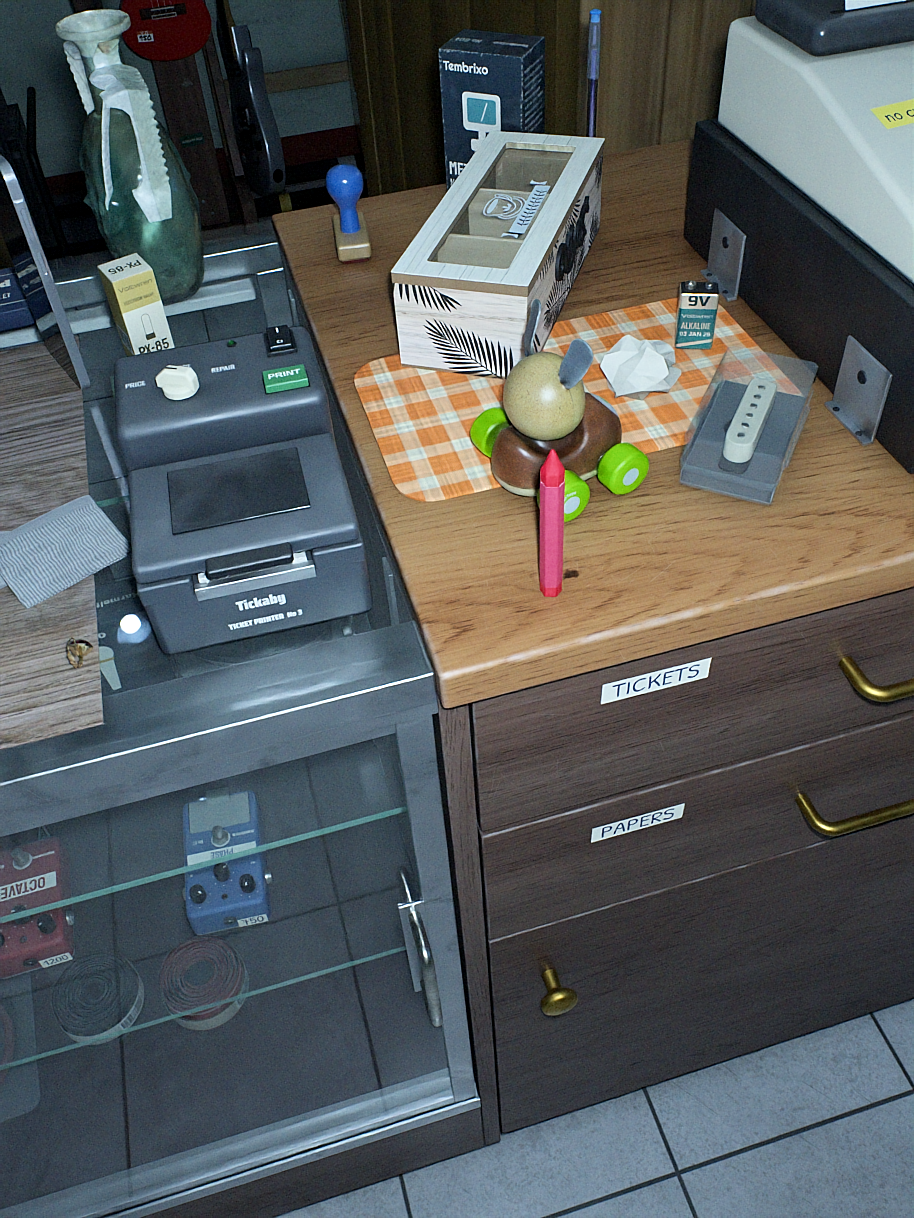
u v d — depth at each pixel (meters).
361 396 0.732
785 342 0.743
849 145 0.635
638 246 0.863
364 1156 1.061
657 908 0.853
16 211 0.654
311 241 0.900
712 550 0.608
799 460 0.661
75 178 2.957
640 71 1.479
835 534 0.612
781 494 0.639
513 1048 0.974
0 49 2.692
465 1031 0.926
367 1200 1.193
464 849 0.705
